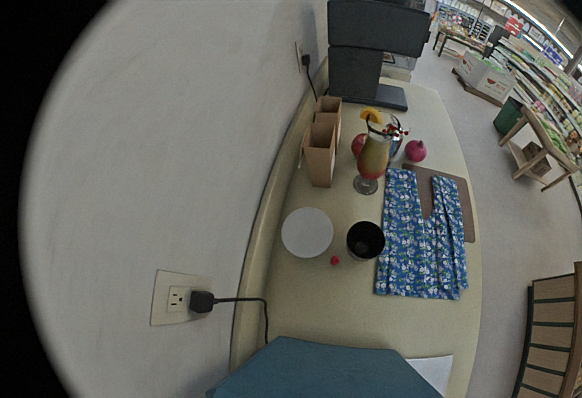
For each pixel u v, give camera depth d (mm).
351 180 523
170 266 156
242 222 329
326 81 737
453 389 304
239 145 271
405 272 423
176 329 153
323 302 409
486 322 1108
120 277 85
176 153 146
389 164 546
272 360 221
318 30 476
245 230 344
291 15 259
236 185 289
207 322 222
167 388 104
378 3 260
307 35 399
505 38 2385
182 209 172
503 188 1590
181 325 164
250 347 332
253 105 277
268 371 184
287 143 449
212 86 163
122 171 83
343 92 611
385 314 397
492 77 1855
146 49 53
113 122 59
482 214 1466
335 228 473
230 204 280
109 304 67
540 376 538
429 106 682
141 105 80
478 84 2137
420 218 470
